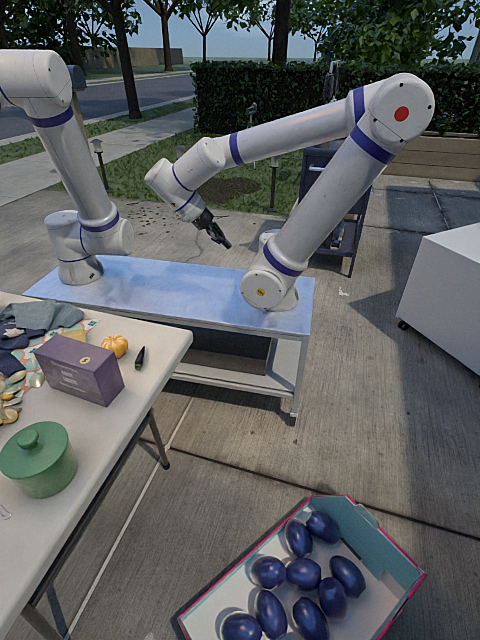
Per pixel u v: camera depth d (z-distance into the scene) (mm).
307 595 1119
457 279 1750
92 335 1007
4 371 872
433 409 1708
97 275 1589
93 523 1290
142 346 970
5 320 1026
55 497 641
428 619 1075
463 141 4498
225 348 1583
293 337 1316
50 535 591
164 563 1190
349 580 1080
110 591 1128
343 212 971
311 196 975
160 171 1058
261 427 1623
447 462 1487
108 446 724
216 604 1100
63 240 1443
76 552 1215
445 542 1244
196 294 1501
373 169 875
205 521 1297
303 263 1112
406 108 763
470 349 1787
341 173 898
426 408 1713
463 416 1676
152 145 6303
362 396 1771
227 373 1597
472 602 1108
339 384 1835
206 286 1553
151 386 855
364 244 3175
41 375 872
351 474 1443
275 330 1312
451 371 1912
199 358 1606
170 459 1494
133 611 1088
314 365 1945
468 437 1584
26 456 601
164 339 994
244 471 1453
